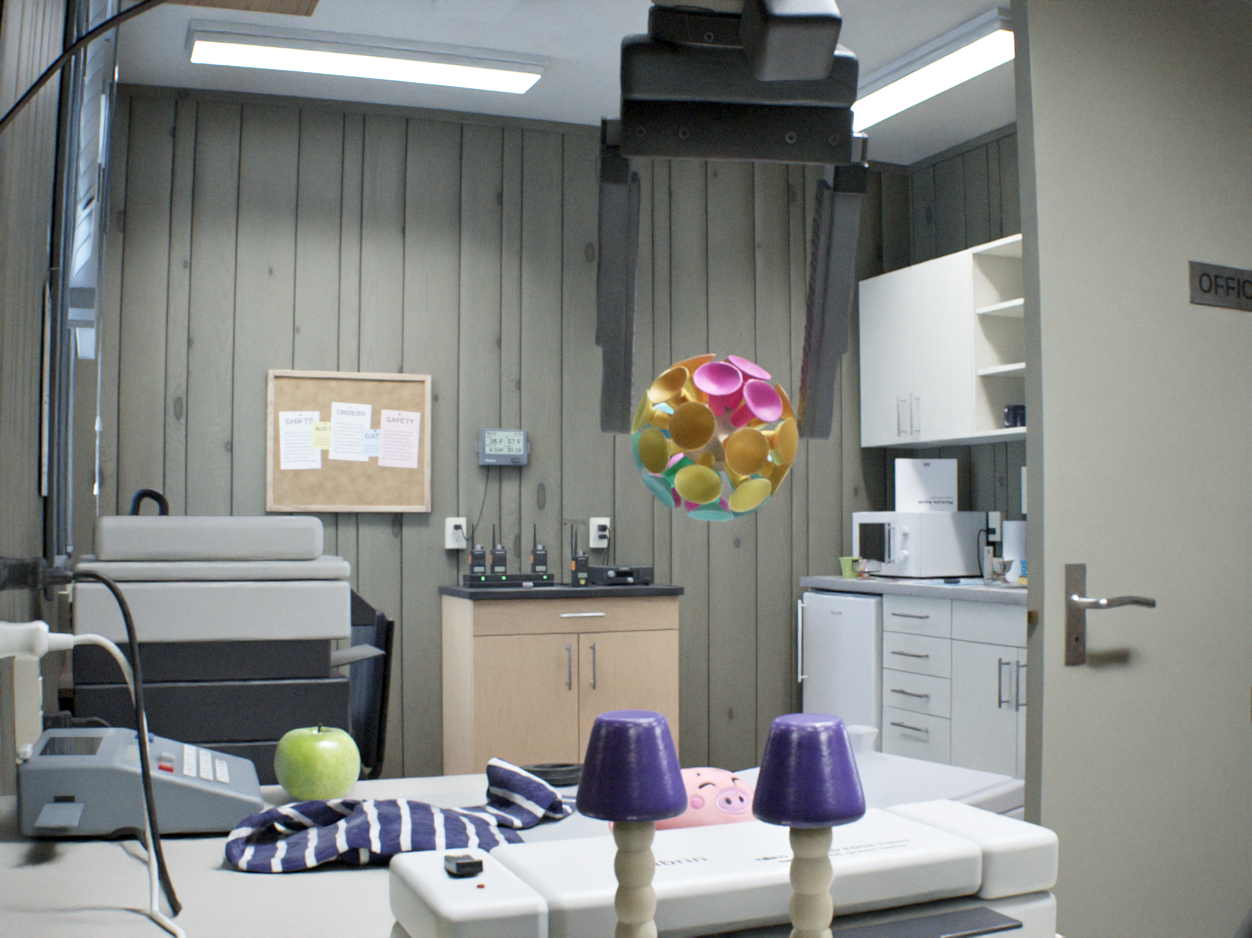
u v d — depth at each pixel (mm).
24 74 1351
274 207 4934
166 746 1118
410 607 5103
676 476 502
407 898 637
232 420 4865
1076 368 2010
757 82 451
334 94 4955
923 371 5369
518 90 4746
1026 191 2007
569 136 5396
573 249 5392
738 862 663
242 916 803
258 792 1038
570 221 5390
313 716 2008
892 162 5969
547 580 5059
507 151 5294
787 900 649
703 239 5616
